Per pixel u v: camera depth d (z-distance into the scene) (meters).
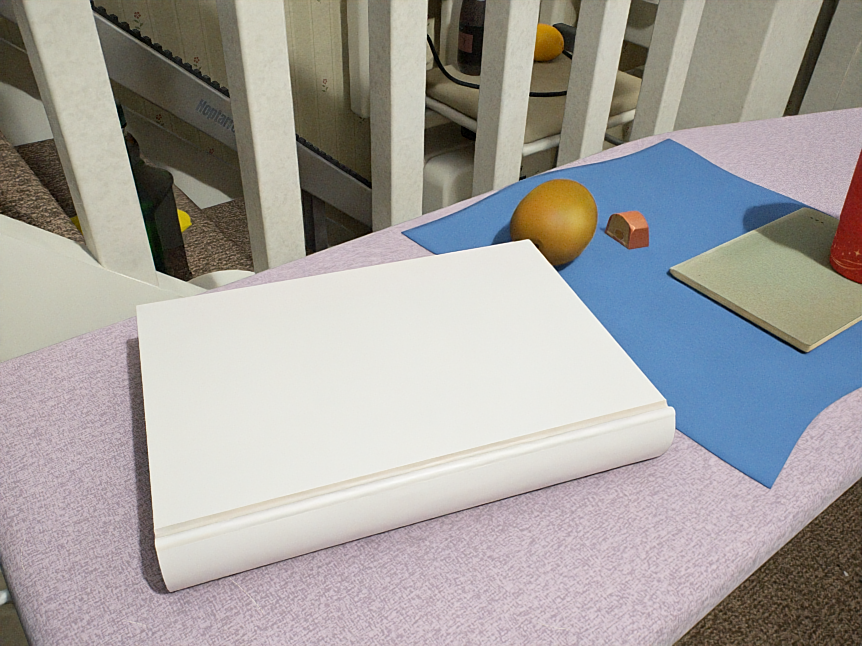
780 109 0.862
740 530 0.339
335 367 0.367
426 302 0.411
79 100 0.416
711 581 0.321
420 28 0.532
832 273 0.497
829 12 1.803
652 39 0.746
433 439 0.331
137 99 1.330
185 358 0.368
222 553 0.296
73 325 0.480
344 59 1.548
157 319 0.391
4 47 1.143
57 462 0.358
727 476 0.364
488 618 0.301
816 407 0.404
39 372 0.408
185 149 1.400
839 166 0.645
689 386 0.414
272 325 0.391
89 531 0.328
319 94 1.553
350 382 0.358
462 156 1.564
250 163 0.514
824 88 1.695
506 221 0.553
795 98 1.991
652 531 0.337
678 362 0.430
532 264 0.444
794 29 0.791
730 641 1.220
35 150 1.201
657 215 0.567
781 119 0.725
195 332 0.384
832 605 1.279
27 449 0.364
